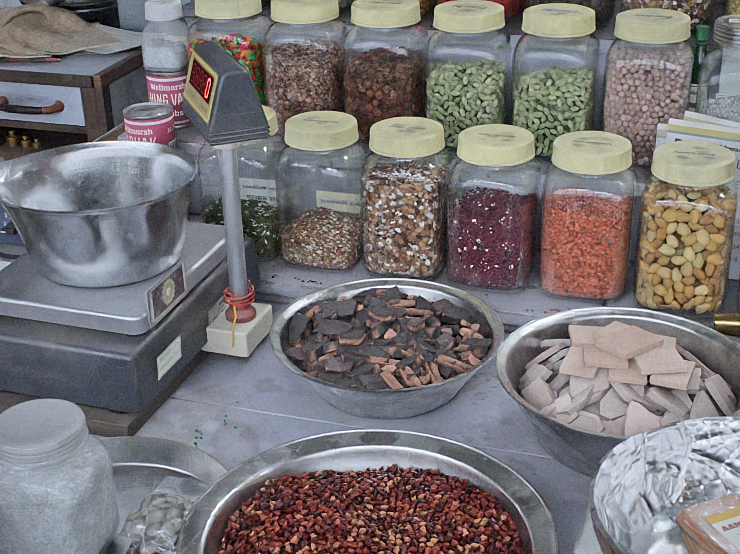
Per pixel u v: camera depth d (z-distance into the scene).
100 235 1.155
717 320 1.253
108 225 1.150
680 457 0.868
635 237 1.417
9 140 1.912
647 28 1.342
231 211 1.218
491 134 1.334
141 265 1.192
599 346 1.101
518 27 1.551
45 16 1.954
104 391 1.144
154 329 1.168
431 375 1.156
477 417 1.185
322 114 1.414
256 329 1.272
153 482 1.097
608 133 1.325
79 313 1.156
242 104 1.122
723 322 1.251
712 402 1.078
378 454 1.043
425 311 1.266
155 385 1.164
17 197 1.255
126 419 1.164
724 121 1.323
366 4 1.469
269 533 0.944
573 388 1.081
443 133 1.356
